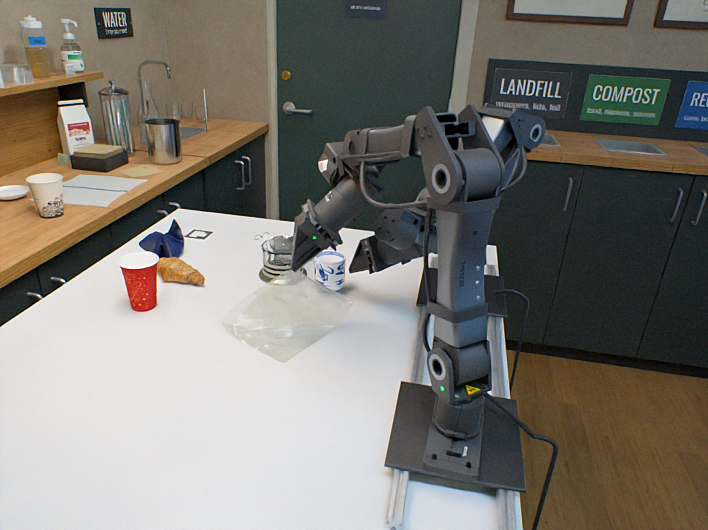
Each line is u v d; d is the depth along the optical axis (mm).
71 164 1933
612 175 2170
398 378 961
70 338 1029
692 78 2367
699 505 1855
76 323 1076
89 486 722
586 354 2588
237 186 2575
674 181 2133
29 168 1929
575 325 2474
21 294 1314
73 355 981
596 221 2259
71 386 904
